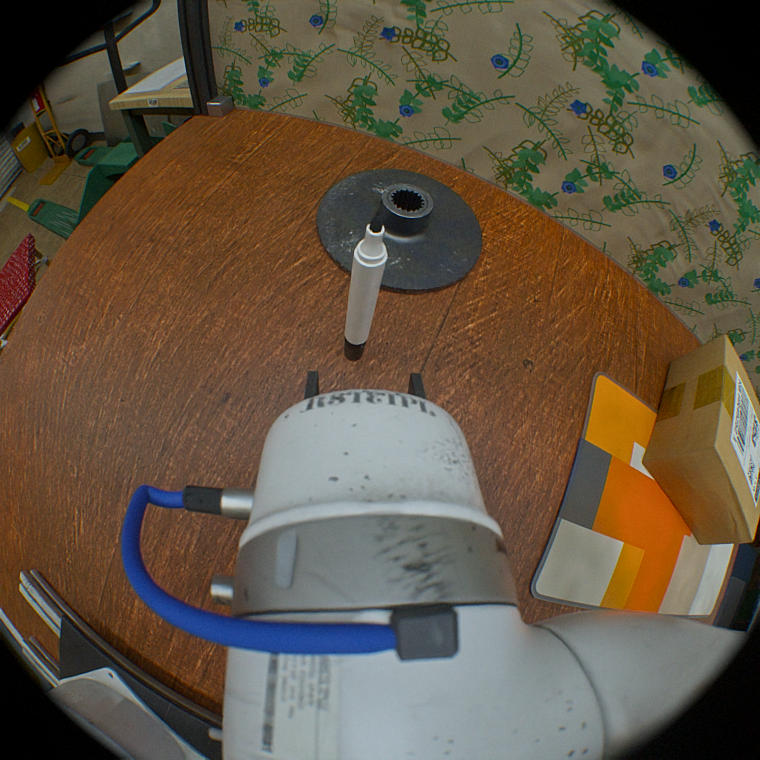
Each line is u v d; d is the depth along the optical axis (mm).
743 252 185
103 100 994
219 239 288
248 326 268
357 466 91
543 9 112
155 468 227
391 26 195
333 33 216
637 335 321
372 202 308
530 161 295
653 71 105
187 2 133
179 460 232
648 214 258
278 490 91
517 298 307
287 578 59
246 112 356
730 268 219
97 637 164
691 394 244
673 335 335
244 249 287
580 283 327
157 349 253
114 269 268
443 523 68
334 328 275
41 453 208
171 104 476
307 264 289
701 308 301
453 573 60
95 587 186
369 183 315
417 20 179
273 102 337
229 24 203
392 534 64
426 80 252
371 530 64
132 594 193
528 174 312
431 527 66
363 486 86
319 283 285
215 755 123
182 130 338
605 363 302
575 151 251
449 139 317
